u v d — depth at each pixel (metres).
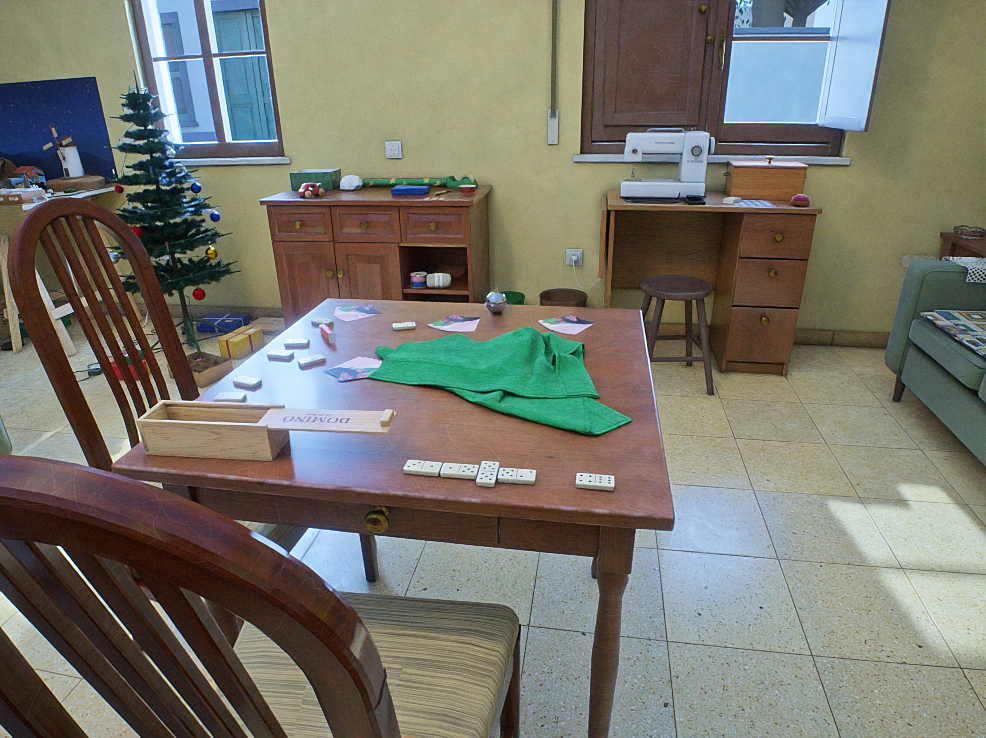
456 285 2.911
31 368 3.024
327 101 3.033
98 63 3.145
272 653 0.861
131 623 0.355
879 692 1.292
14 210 2.787
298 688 0.806
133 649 0.395
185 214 2.770
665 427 2.372
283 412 0.860
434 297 3.341
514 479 0.778
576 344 1.154
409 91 2.949
